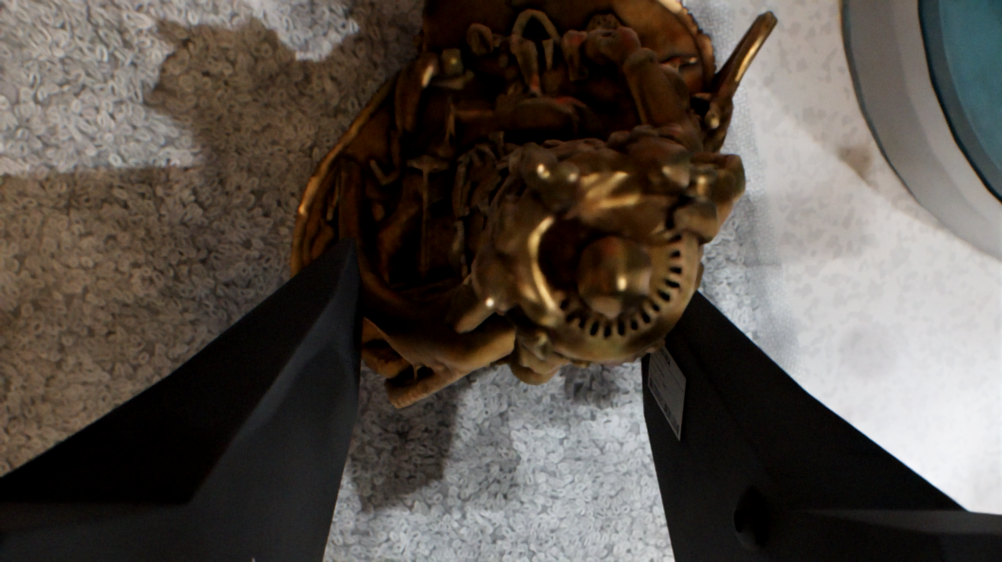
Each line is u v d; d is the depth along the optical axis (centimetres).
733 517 8.8
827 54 16.1
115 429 7.9
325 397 10.3
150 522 6.6
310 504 10.3
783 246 17.1
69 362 15.9
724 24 15.4
